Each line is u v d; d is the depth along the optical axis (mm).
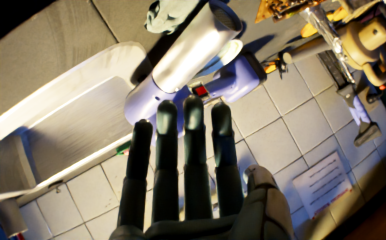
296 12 298
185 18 189
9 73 148
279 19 298
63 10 131
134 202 119
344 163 725
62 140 556
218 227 103
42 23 129
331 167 717
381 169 724
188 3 174
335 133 742
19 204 610
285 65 560
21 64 149
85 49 184
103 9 153
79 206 674
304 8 299
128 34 200
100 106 575
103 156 636
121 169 701
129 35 202
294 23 405
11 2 121
